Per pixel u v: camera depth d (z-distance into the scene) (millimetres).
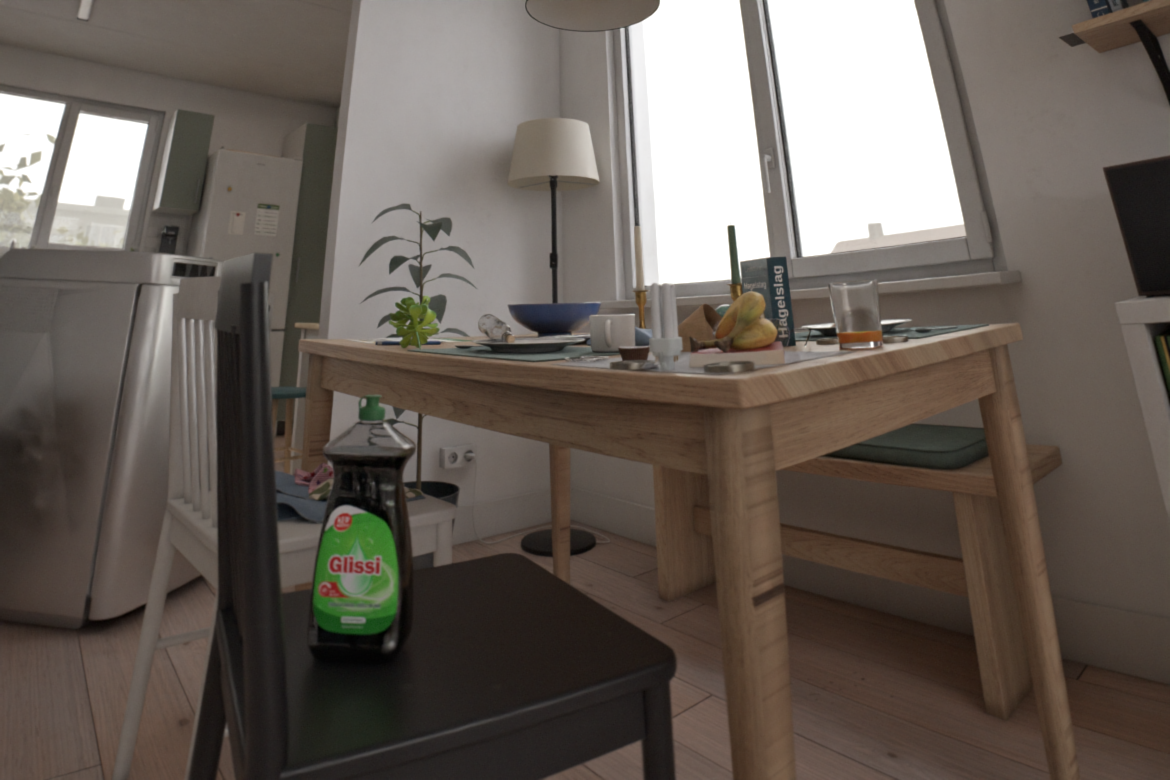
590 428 857
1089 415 1385
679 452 740
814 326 1309
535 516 2440
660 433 769
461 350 1225
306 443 1514
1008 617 1209
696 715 1199
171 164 4470
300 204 4736
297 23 4086
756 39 2481
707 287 2382
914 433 1515
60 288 1834
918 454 1347
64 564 1528
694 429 734
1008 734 1057
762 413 699
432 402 1163
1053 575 1342
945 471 1292
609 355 1068
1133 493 1281
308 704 559
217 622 724
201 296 1175
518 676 614
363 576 670
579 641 685
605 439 831
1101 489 1326
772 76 2417
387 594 662
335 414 2156
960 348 980
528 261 2858
